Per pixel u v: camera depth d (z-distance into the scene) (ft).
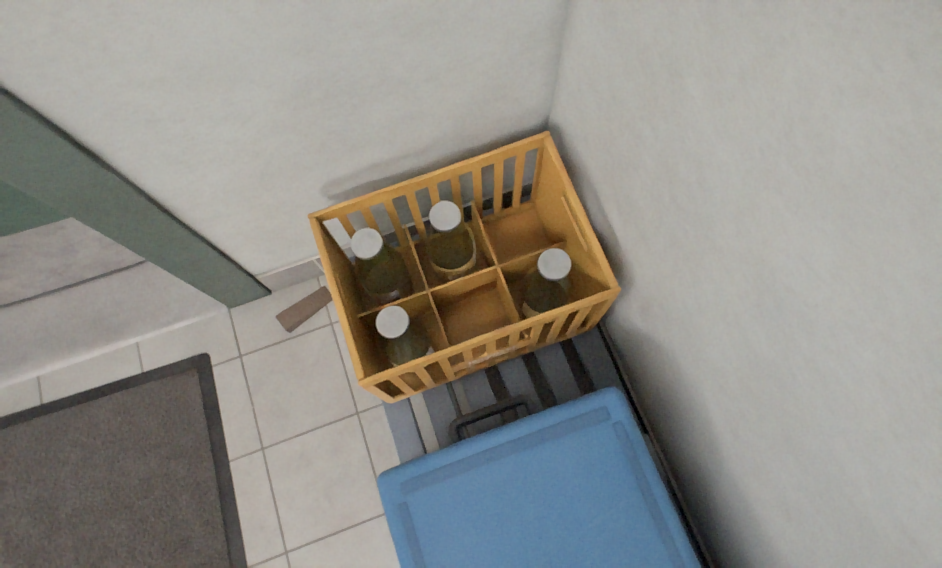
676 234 2.265
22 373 4.110
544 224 3.698
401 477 2.420
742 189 1.745
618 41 2.193
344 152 2.946
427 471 2.422
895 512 1.637
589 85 2.602
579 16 2.462
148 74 2.112
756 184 1.672
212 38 2.060
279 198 3.134
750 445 2.298
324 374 4.018
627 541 2.313
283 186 3.042
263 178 2.918
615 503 2.354
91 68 2.022
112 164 2.473
